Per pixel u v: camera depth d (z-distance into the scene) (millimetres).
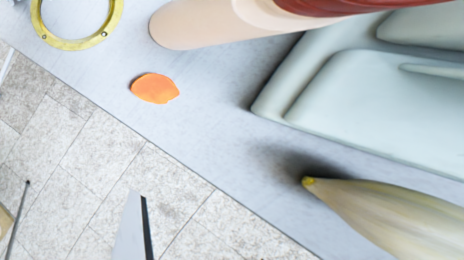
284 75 155
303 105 142
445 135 129
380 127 134
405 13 134
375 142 134
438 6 127
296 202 162
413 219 127
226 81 171
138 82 184
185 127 179
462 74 119
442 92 129
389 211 131
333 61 141
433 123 130
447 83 129
